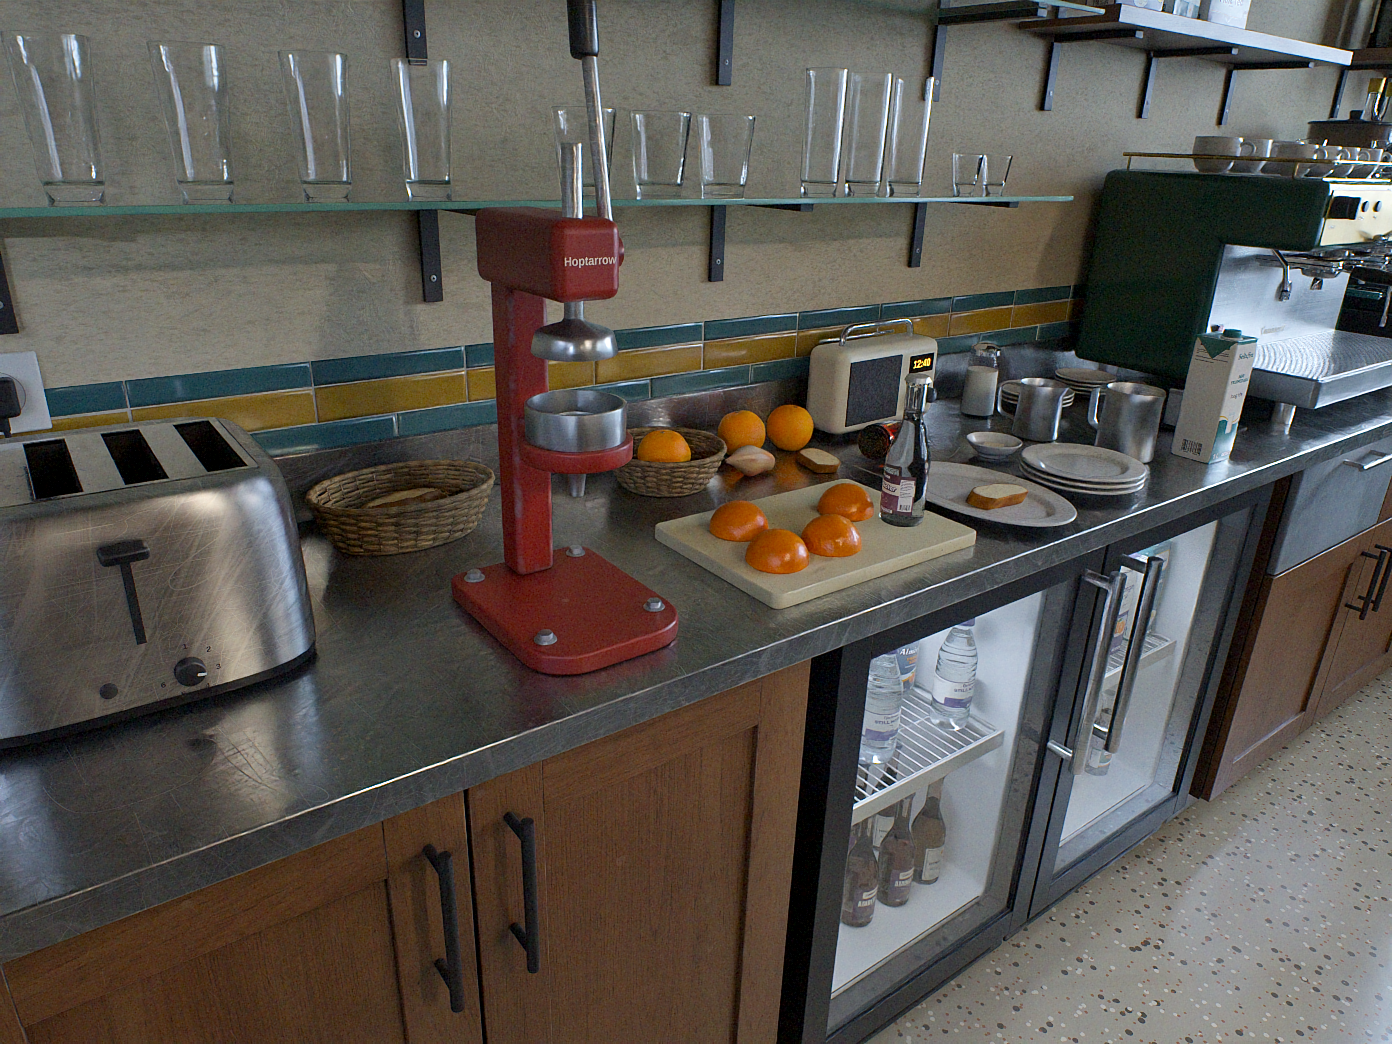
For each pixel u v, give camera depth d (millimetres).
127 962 667
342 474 1168
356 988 806
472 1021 891
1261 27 2178
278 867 715
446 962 847
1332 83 2467
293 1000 771
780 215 1514
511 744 786
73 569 720
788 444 1511
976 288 1864
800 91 1459
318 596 1008
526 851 804
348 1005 807
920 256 1724
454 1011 815
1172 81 2035
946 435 1648
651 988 1053
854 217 1610
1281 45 1874
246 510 791
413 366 1234
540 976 927
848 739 1143
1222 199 1761
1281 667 2008
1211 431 1525
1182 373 1887
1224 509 1590
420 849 789
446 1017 869
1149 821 1856
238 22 997
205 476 791
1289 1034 1577
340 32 1058
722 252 1457
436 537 1127
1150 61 1956
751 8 1361
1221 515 1590
